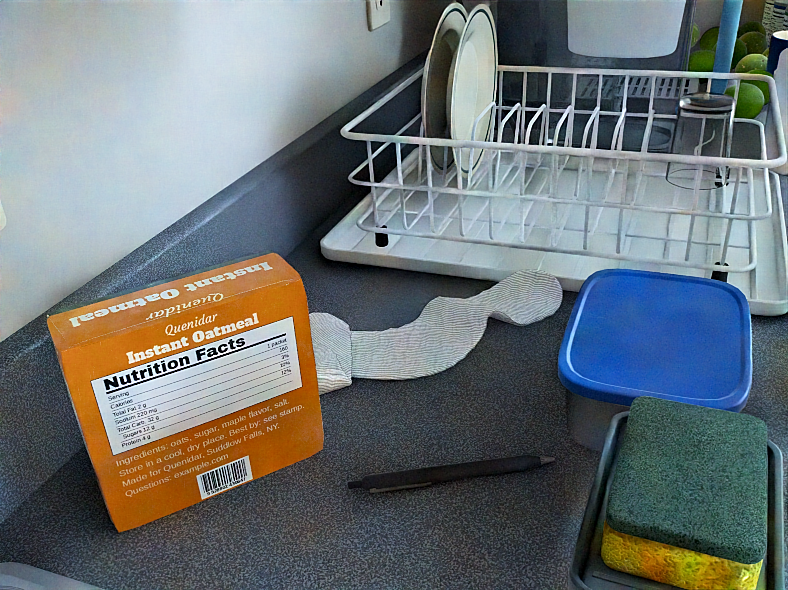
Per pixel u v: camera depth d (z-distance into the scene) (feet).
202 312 1.488
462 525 1.581
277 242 2.635
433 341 2.162
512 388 1.975
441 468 1.679
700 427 1.254
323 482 1.712
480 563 1.494
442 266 2.472
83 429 1.465
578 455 1.744
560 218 2.781
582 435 1.803
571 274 2.430
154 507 1.620
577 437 1.798
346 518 1.615
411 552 1.527
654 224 2.715
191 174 2.247
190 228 2.168
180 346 1.493
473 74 2.925
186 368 1.519
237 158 2.464
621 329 1.828
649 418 1.280
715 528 1.069
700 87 4.275
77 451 1.848
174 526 1.621
